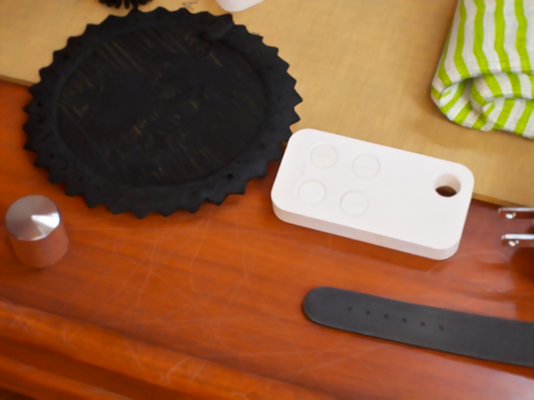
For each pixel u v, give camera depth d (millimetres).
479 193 439
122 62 482
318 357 402
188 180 443
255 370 399
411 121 462
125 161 450
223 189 439
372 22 497
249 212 441
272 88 470
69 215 441
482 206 441
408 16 499
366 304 412
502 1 449
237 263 427
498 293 417
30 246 414
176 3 506
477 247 430
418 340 403
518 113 445
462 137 457
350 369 399
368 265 426
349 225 424
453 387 394
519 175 444
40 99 469
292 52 486
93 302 417
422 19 498
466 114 453
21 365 402
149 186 441
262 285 421
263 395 365
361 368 399
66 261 428
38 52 489
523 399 390
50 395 407
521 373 397
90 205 436
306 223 434
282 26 496
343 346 405
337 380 396
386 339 405
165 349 377
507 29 440
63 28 498
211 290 420
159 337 408
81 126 461
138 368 374
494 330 403
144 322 412
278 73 475
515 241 431
